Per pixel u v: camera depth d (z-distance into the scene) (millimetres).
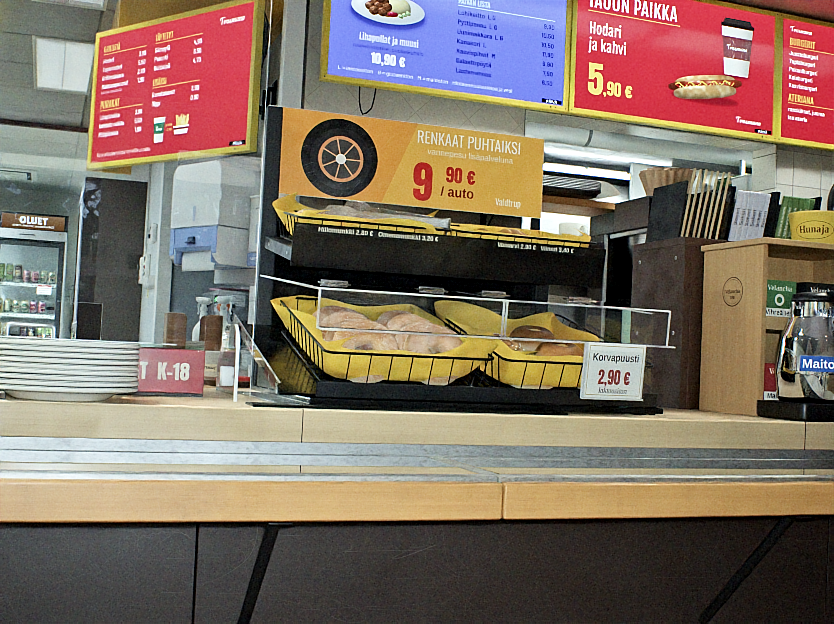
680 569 1652
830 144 4474
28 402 1318
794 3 4313
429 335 1637
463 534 1531
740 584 1689
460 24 3917
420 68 3859
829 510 1409
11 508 1066
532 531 1568
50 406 1326
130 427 1359
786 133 4403
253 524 1429
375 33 3804
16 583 1325
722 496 1352
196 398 1591
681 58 4238
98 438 1347
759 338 1872
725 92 4305
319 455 1427
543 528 1574
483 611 1538
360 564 1477
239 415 1406
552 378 1669
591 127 4309
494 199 2135
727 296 1968
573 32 4070
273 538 1248
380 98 3890
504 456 1530
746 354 1904
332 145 2025
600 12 4118
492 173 2135
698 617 1661
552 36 4044
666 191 2130
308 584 1452
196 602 1400
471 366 1608
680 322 2046
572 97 4061
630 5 4165
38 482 1077
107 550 1364
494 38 3962
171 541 1391
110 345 1346
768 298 1899
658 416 1694
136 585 1375
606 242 3963
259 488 1152
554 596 1577
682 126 4225
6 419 1308
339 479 1203
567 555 1586
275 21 3983
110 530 1366
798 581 1728
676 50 4231
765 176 4531
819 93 4468
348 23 3771
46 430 1324
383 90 3894
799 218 1985
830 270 2078
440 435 1501
